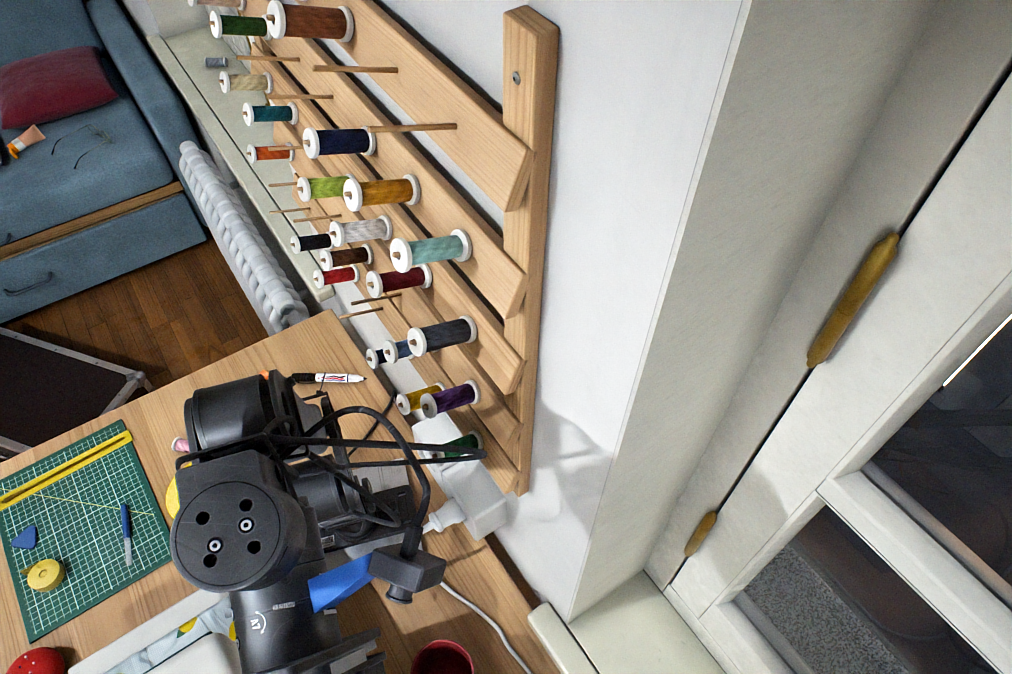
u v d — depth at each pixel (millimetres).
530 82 344
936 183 359
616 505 617
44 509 1073
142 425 1170
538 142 375
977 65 307
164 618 891
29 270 2161
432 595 992
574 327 470
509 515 920
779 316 493
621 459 524
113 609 982
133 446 1145
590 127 345
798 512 586
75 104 2196
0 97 2172
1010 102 303
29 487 1095
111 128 2208
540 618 934
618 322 414
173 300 2339
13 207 2008
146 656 861
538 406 612
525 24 328
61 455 1132
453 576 1009
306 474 655
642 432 506
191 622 886
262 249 1689
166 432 1162
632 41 290
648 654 905
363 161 732
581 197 383
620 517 660
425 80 435
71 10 2353
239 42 1711
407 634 959
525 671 929
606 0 292
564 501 677
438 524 904
